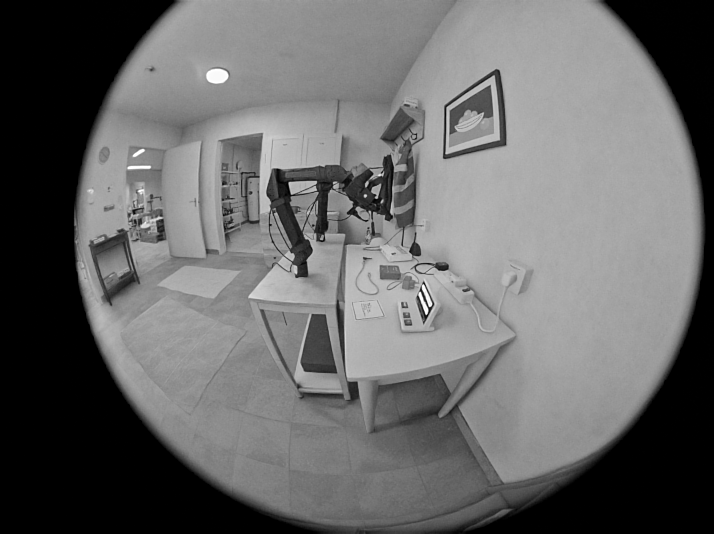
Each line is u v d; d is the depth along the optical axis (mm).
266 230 2045
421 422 570
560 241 323
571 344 226
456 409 583
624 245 143
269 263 2150
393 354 373
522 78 338
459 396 507
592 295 210
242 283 1675
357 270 832
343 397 715
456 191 836
